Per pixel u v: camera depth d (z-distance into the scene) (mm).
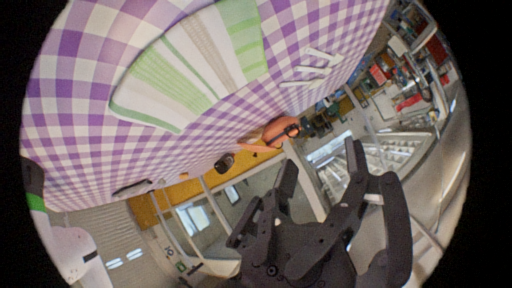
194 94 195
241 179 1364
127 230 1530
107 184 280
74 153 96
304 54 243
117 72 87
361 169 59
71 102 51
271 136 636
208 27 99
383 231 998
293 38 182
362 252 1007
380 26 868
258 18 106
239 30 117
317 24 155
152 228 2052
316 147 9760
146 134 231
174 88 158
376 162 3651
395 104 4084
